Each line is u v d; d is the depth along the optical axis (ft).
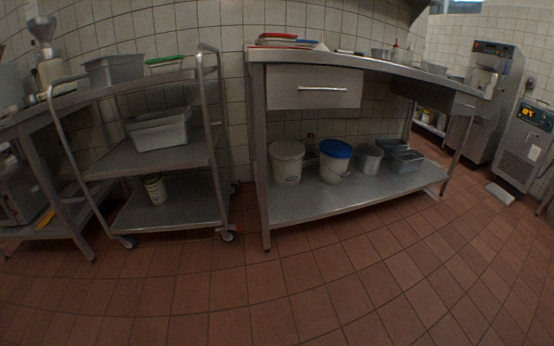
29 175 1.886
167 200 3.253
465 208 3.993
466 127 3.493
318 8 3.431
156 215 2.894
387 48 4.246
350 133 5.169
